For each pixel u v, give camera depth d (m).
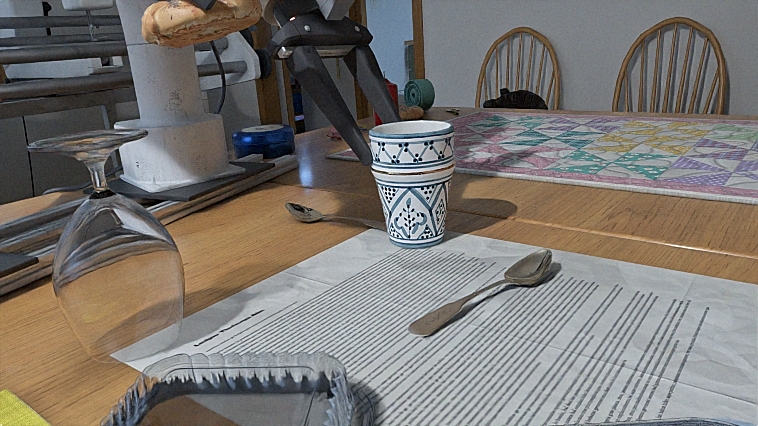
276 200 0.727
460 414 0.301
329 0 0.530
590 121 1.107
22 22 2.129
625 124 1.052
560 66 2.487
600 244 0.515
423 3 2.815
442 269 0.484
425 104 1.380
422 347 0.367
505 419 0.295
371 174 0.828
